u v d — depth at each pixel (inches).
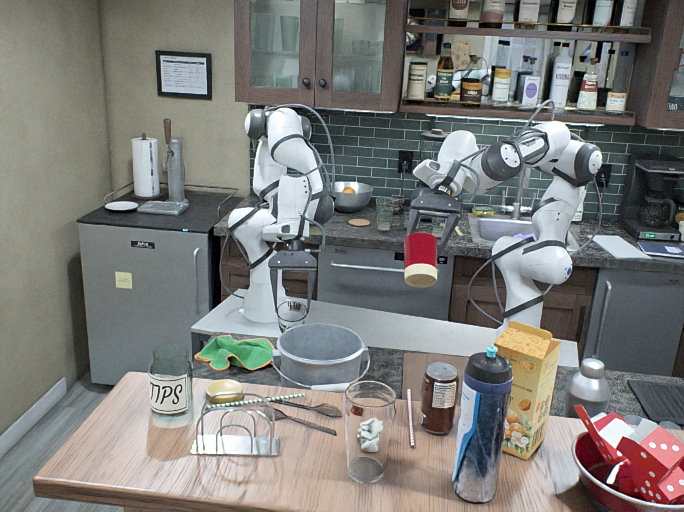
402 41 119.11
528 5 116.84
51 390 124.67
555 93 120.54
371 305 118.83
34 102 112.55
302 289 120.68
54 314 124.35
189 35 131.12
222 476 43.48
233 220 88.22
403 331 91.07
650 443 39.39
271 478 43.51
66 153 123.77
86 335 137.28
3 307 108.79
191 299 121.40
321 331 63.10
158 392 48.33
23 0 107.49
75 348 133.25
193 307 121.87
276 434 48.12
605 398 54.69
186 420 49.28
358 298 118.71
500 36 116.35
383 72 116.19
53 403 125.74
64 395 129.50
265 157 88.51
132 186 142.57
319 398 52.98
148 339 125.15
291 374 57.49
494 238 129.35
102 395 130.30
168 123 125.06
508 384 39.54
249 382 66.84
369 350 74.62
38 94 113.51
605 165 128.67
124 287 122.23
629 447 40.19
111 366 128.01
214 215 125.83
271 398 51.98
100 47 133.18
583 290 114.04
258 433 48.14
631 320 113.66
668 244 118.69
